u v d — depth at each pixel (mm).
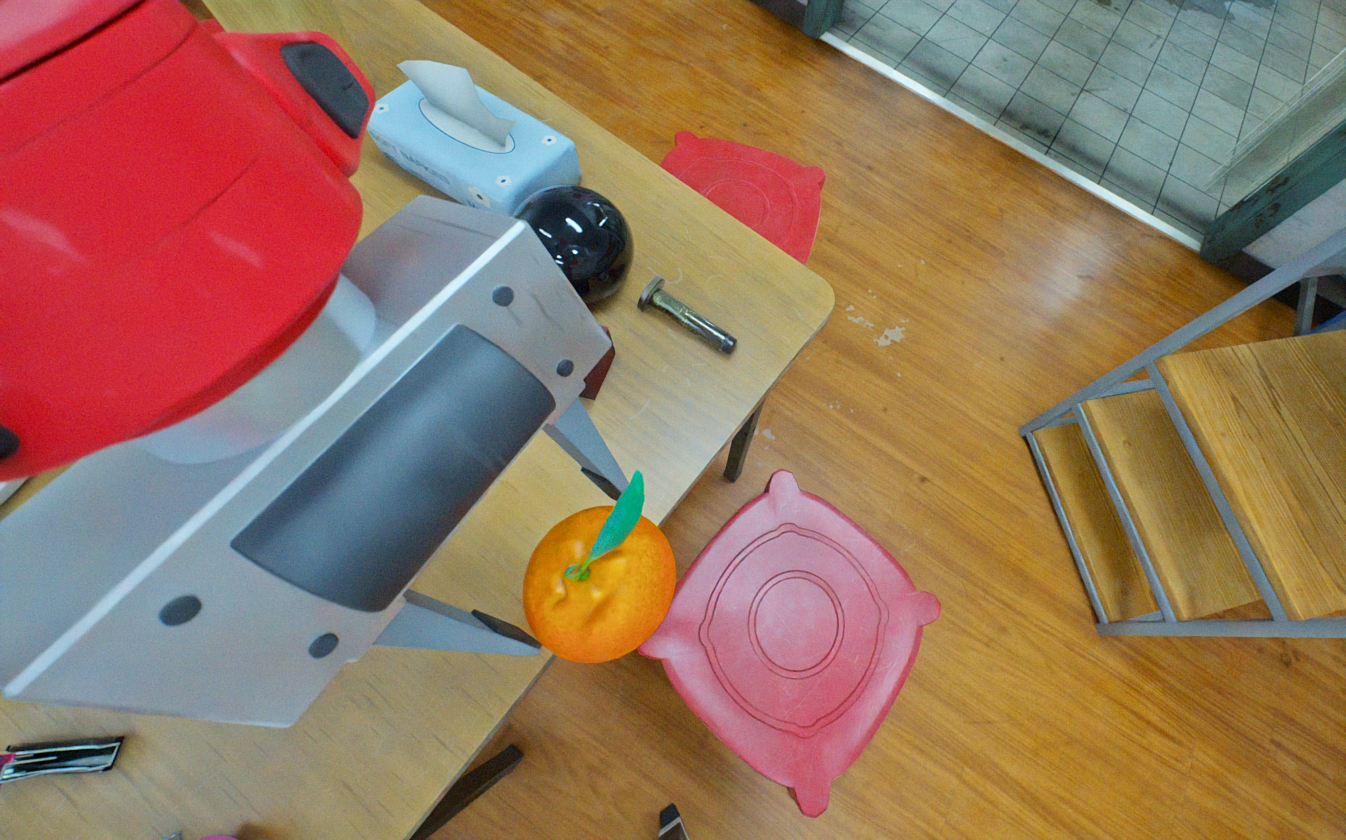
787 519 757
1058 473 1306
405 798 365
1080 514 1269
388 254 164
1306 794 1151
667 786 981
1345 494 920
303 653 141
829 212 1622
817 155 1715
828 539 753
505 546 439
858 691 680
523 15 1767
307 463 130
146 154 86
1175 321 1663
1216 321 883
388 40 647
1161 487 1118
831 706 670
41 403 86
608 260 488
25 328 81
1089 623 1229
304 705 145
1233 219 1729
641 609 238
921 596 741
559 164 550
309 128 124
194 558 117
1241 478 900
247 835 345
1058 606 1234
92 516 122
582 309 189
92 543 117
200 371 97
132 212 85
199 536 116
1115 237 1778
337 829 353
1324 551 866
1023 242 1700
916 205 1693
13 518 126
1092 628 1225
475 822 918
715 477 1231
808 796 626
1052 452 1327
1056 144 1930
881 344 1455
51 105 77
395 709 384
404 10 673
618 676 1040
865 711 673
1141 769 1119
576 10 1818
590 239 473
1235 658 1250
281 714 140
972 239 1670
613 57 1752
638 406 506
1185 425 957
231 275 97
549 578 233
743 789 997
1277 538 863
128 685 113
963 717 1106
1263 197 1636
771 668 675
